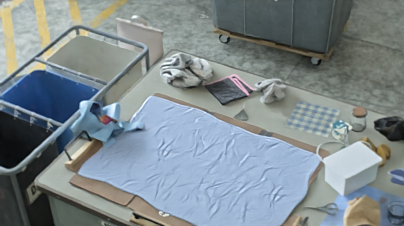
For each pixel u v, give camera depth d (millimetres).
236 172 2579
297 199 2468
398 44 4661
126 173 2593
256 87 2932
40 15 5072
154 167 2612
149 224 2393
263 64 4541
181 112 2844
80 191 2544
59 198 2550
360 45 4666
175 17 4995
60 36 3343
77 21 4996
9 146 3125
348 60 4544
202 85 2989
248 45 4707
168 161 2634
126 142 2720
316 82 4382
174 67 3007
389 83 4351
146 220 2402
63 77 3166
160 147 2693
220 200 2477
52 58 3311
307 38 4330
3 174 2674
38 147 2762
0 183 2789
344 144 2641
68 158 2637
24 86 3196
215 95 2918
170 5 5118
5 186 2776
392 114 4130
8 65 4620
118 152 2680
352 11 4981
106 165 2628
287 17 4296
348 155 2493
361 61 4532
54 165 2650
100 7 5128
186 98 2927
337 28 4380
